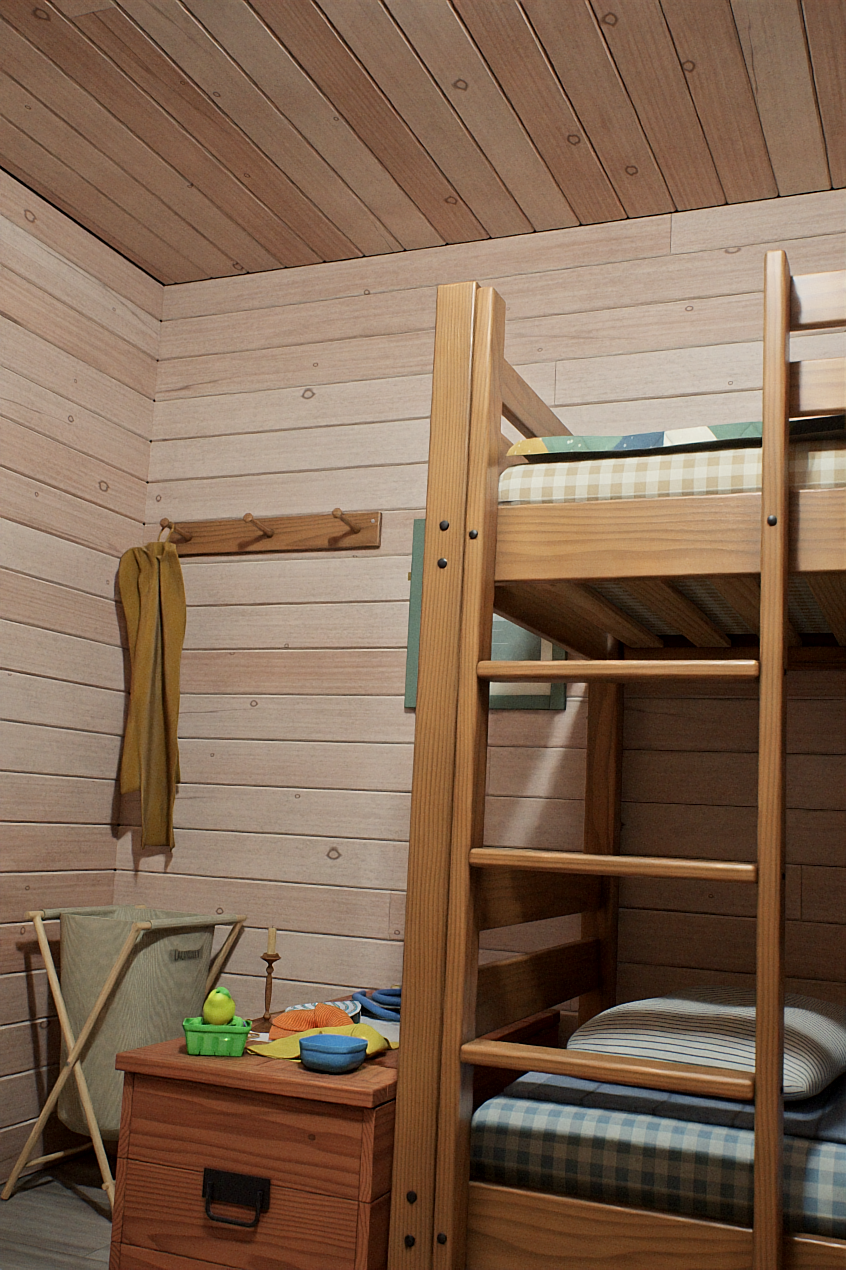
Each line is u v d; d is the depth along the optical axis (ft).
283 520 10.770
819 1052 6.244
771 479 5.516
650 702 9.356
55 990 9.377
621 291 9.947
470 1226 5.747
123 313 11.158
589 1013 8.890
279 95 8.548
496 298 6.229
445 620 6.220
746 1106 6.082
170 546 10.616
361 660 10.348
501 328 6.296
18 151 9.459
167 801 10.716
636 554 5.924
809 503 5.646
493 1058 5.584
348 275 10.968
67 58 8.246
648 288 9.862
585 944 8.586
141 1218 6.542
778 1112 5.131
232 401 11.245
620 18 7.557
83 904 10.566
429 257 10.678
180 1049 6.904
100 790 10.793
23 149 9.426
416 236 10.511
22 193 9.940
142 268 11.508
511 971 7.114
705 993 7.530
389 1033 7.744
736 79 8.108
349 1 7.526
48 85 8.568
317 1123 6.241
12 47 8.156
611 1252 5.489
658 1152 5.623
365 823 10.111
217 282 11.511
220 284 11.494
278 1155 6.296
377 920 9.943
